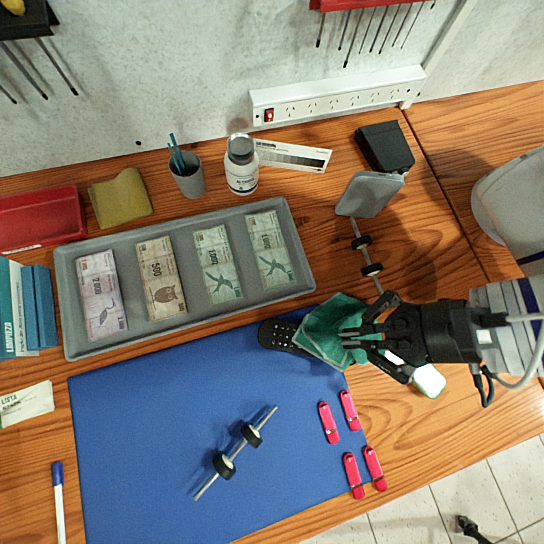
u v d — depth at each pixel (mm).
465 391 476
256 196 542
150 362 440
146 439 411
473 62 583
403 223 556
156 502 391
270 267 489
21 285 428
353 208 514
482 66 602
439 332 293
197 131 537
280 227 526
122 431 410
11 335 383
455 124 643
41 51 347
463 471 1153
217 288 476
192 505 394
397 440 444
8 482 383
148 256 478
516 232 335
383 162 552
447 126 639
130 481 395
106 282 460
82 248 479
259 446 422
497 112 666
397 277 523
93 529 376
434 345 297
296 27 411
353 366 470
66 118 437
